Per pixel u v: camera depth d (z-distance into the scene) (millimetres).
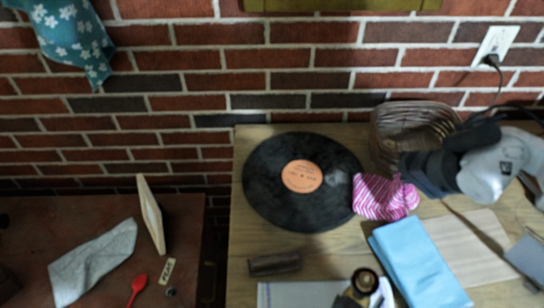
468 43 905
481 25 866
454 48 913
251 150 1017
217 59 917
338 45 902
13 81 949
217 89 991
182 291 1023
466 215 896
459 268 815
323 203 911
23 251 1087
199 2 802
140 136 1121
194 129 1109
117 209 1177
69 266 1054
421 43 899
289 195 924
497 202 923
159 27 845
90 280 1032
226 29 855
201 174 1277
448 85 1005
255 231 870
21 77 938
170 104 1026
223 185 1334
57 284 1027
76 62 780
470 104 1061
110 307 994
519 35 889
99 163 1217
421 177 742
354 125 1076
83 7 736
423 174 727
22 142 1123
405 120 1040
